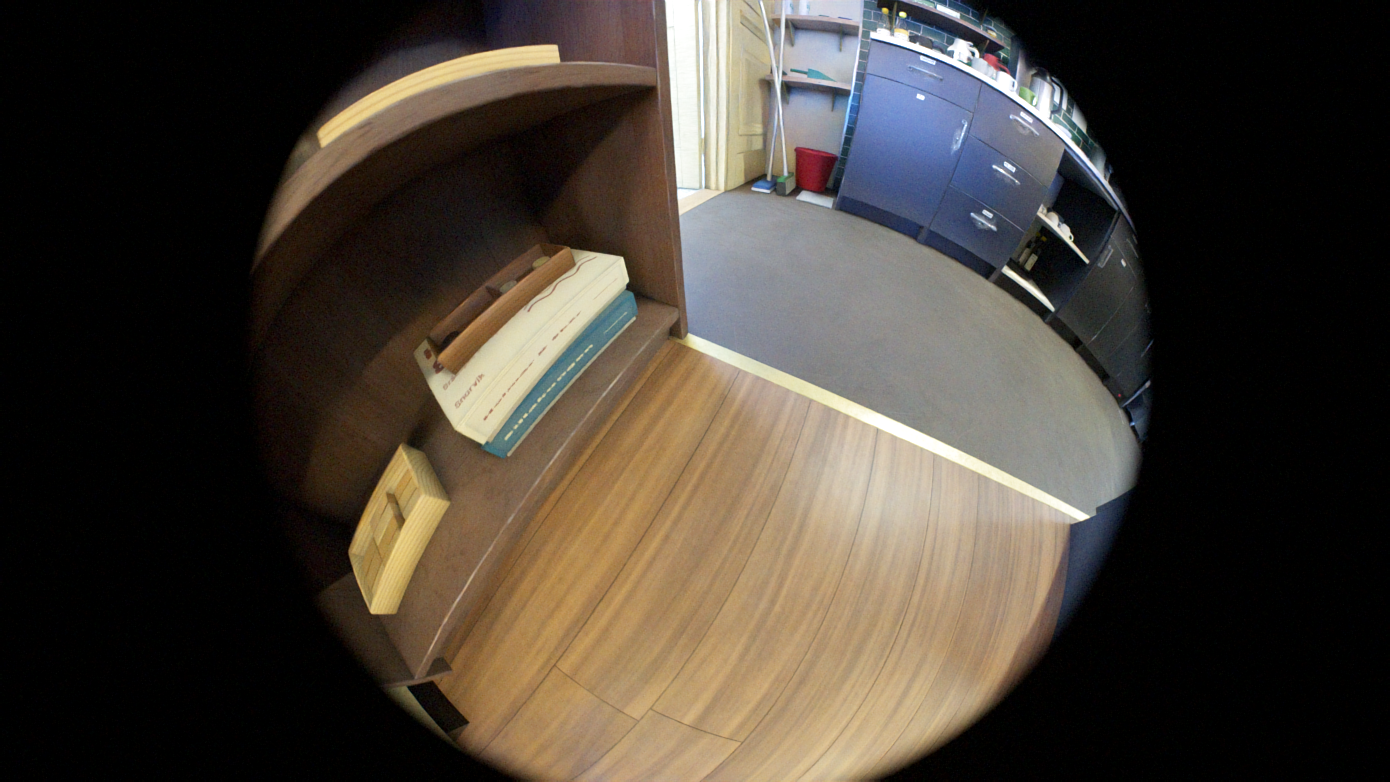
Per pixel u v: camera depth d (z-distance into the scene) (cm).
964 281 68.4
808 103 97.7
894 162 68.1
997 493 23.1
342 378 14.2
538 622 18.4
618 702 12.2
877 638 15.5
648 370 44.1
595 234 37.0
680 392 41.2
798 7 45.9
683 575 24.5
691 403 39.9
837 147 111.5
